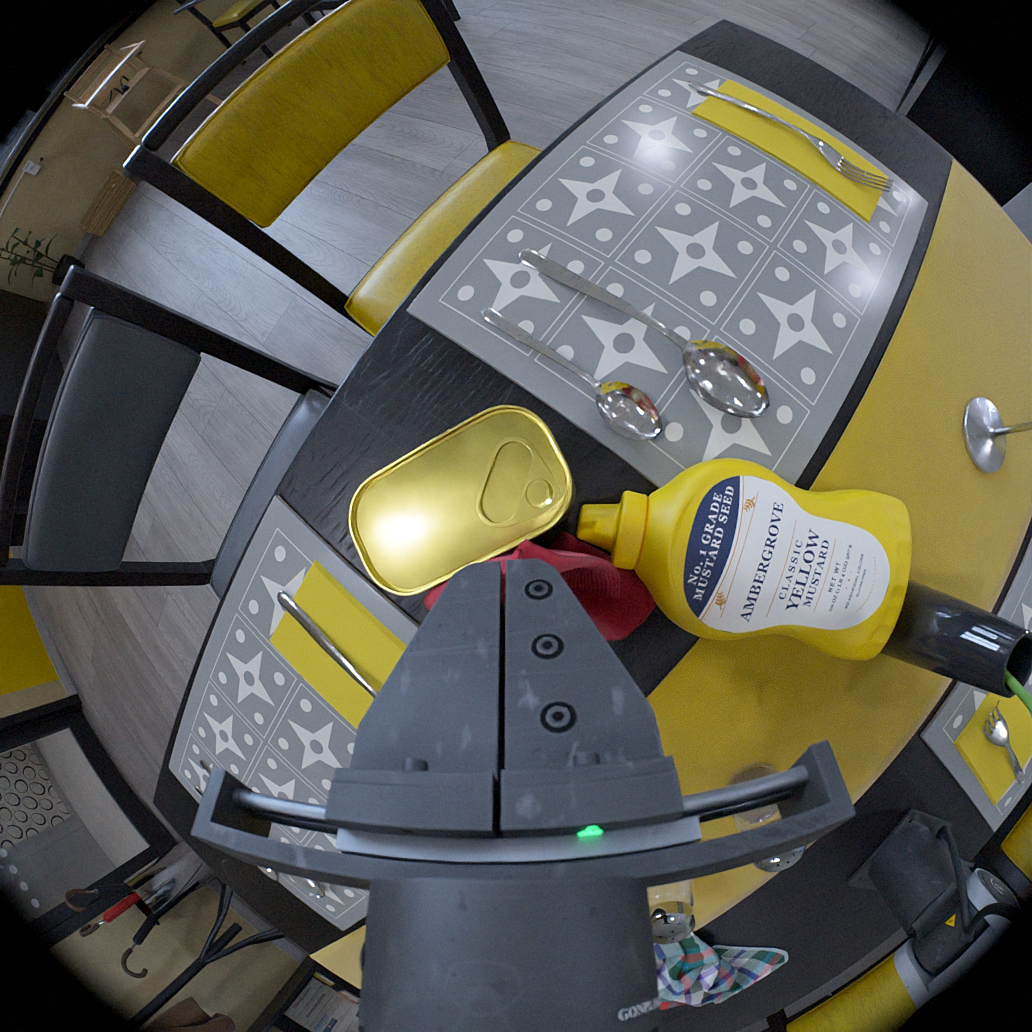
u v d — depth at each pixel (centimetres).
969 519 20.6
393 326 28.1
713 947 24.0
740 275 23.4
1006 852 22.4
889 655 20.3
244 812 8.2
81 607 143.9
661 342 24.5
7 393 85.6
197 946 92.4
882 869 19.5
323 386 68.4
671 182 23.9
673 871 6.0
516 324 26.0
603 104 24.9
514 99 100.7
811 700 23.3
